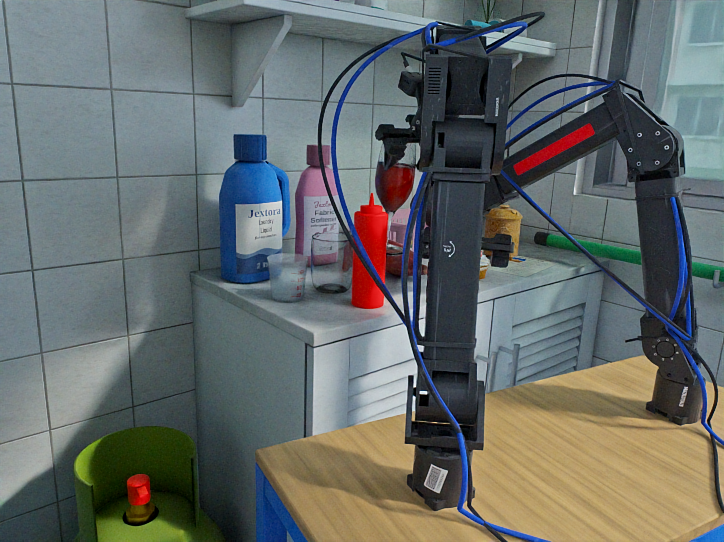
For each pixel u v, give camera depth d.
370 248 0.950
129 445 1.086
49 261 1.002
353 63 0.672
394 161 0.945
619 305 1.427
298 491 0.623
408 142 0.919
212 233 1.187
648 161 0.746
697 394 0.785
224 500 1.201
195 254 1.173
